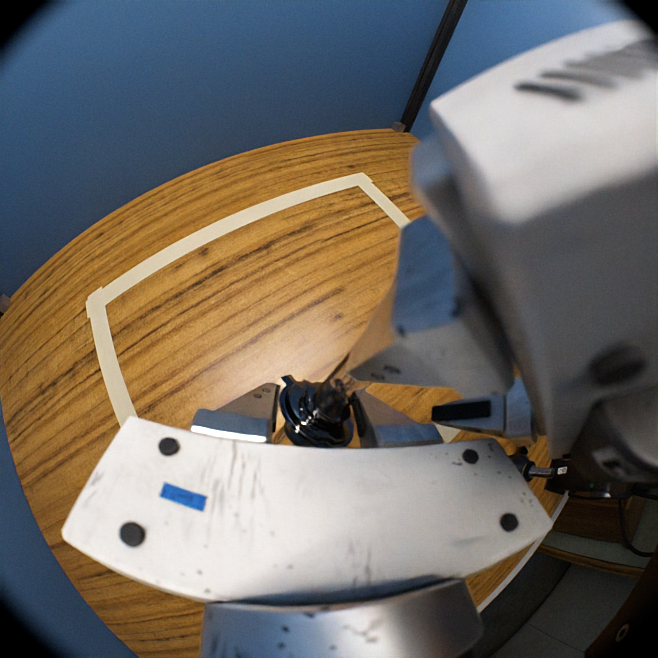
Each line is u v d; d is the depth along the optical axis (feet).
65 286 0.860
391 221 1.357
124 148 0.810
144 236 1.058
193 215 1.152
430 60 1.160
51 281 0.842
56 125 0.378
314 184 1.370
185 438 0.187
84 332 0.820
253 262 1.107
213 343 0.946
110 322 0.872
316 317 1.064
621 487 0.439
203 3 0.332
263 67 0.876
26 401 0.585
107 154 0.756
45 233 0.741
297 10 0.572
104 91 0.450
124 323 0.888
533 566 2.582
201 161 1.264
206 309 0.989
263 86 1.006
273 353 0.978
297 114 1.341
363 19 0.730
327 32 0.780
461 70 1.093
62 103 0.317
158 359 0.874
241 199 1.239
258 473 0.176
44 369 0.687
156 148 0.964
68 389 0.707
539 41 0.451
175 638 0.331
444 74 1.227
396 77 1.315
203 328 0.958
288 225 1.218
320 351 1.014
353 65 1.098
